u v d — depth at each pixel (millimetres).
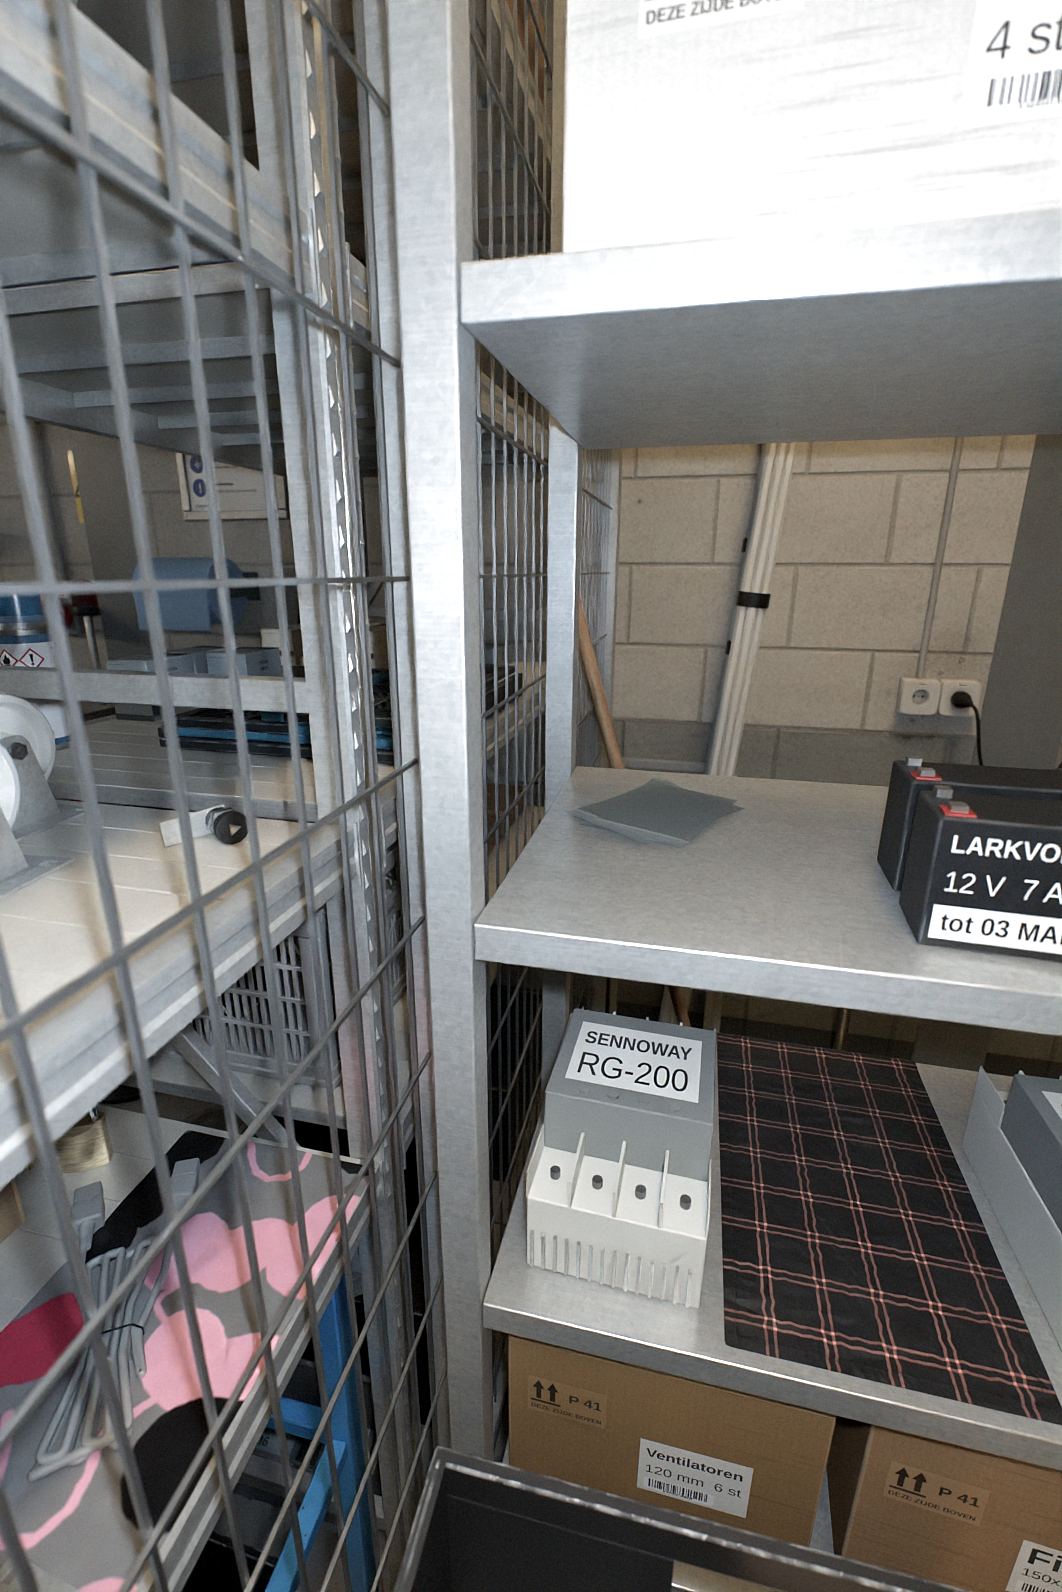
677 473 1687
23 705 604
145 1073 318
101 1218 650
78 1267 288
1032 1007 432
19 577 2213
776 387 530
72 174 424
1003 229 328
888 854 583
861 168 368
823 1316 612
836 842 665
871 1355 582
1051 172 349
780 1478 646
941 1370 570
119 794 734
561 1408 687
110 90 324
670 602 1777
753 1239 684
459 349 400
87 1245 620
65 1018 352
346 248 529
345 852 494
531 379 511
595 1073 692
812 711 1773
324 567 437
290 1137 448
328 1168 721
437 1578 445
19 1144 315
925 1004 447
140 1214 668
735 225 390
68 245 518
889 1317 611
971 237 332
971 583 1610
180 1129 772
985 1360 578
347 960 663
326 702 588
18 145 365
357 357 793
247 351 723
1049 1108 648
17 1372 534
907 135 360
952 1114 843
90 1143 712
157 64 284
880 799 790
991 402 572
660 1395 651
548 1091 669
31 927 442
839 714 1760
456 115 370
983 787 523
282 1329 565
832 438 732
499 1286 639
